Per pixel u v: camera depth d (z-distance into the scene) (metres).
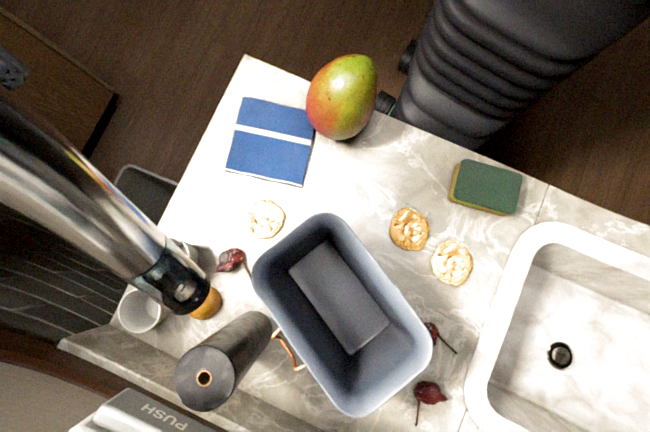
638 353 0.644
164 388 0.423
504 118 0.754
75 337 0.444
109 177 1.389
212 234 0.537
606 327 0.649
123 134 1.412
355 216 0.540
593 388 0.636
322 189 0.545
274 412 0.485
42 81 1.074
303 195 0.544
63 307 0.546
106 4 1.489
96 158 1.400
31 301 0.528
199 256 0.532
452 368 0.509
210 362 0.321
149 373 0.438
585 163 1.390
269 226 0.527
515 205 0.509
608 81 1.434
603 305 0.654
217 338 0.350
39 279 0.607
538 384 0.636
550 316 0.652
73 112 1.206
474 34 0.560
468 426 0.499
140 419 0.230
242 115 0.553
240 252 0.523
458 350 0.513
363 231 0.536
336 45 1.461
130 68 1.450
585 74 1.439
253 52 1.457
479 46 0.588
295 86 0.568
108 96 1.321
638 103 1.421
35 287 0.574
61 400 0.365
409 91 0.790
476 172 0.515
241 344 0.367
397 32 1.468
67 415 0.350
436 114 0.780
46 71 1.073
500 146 1.400
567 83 1.435
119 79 1.444
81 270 0.730
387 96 1.136
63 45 1.464
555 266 0.624
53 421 0.341
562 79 0.589
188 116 1.422
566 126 1.411
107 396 0.388
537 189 0.544
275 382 0.508
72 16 1.481
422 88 0.772
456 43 0.603
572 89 1.431
